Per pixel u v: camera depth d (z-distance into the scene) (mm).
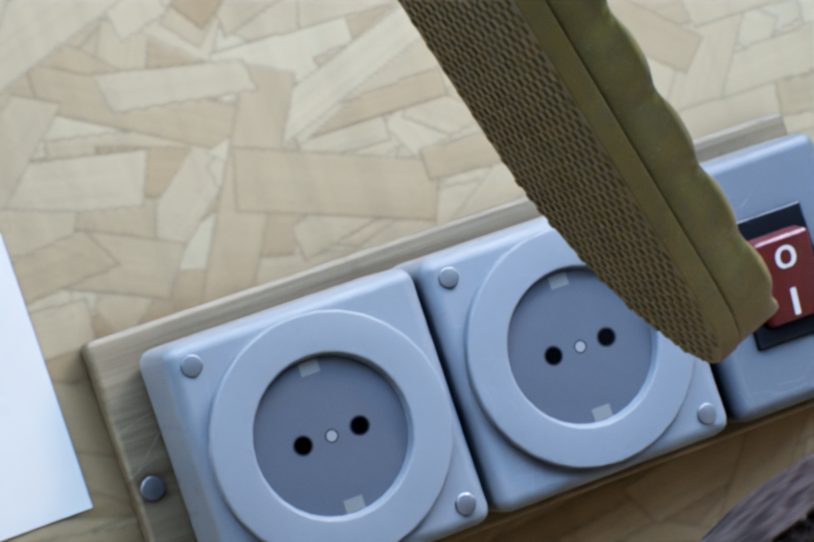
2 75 761
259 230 781
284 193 785
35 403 755
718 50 835
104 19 772
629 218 537
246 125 783
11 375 753
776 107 840
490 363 741
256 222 781
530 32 493
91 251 764
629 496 812
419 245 786
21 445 753
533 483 746
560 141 540
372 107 796
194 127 778
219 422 714
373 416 732
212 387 719
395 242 784
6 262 756
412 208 797
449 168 802
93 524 758
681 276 539
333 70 793
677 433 762
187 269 773
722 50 835
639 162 518
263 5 788
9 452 751
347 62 795
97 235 765
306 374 727
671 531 816
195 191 776
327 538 722
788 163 783
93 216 766
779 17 843
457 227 790
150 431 754
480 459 746
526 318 749
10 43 762
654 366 758
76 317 761
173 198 774
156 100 775
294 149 787
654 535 814
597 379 754
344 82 794
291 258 784
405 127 799
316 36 792
